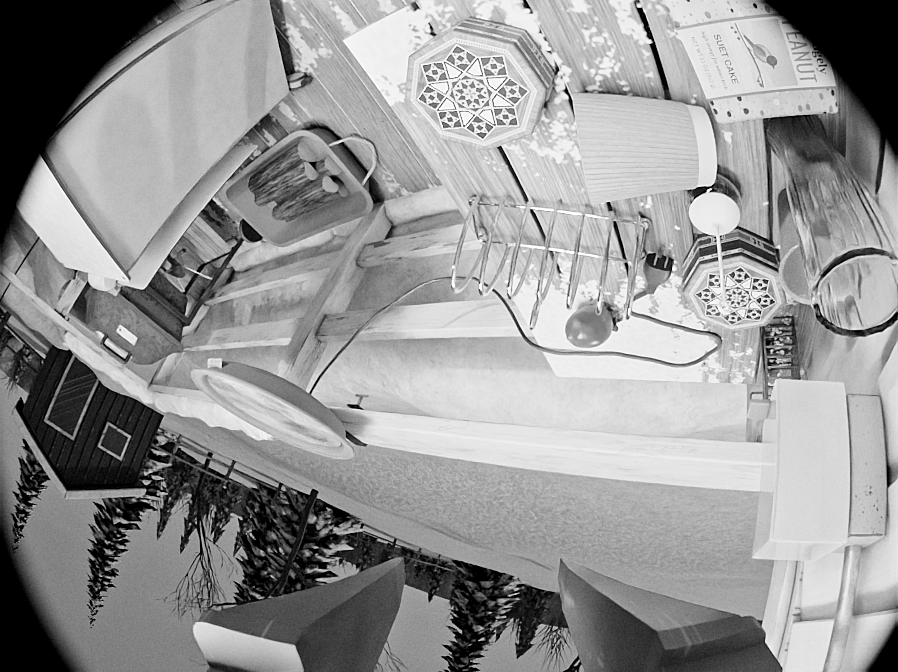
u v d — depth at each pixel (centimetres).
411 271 152.3
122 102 51.8
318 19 86.7
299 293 189.1
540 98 29.4
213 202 179.7
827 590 32.2
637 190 30.9
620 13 23.1
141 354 144.8
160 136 67.8
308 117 124.7
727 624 7.2
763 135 27.5
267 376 75.3
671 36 23.2
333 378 197.2
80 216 54.1
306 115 123.9
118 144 57.0
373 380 176.4
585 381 126.5
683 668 6.8
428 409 167.2
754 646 6.9
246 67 82.4
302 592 10.0
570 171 40.7
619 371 72.0
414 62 28.7
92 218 58.8
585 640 11.3
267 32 81.1
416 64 28.9
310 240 183.1
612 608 9.8
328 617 8.8
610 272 52.3
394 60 33.1
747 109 21.8
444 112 33.2
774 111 20.6
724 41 17.8
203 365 262.7
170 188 79.0
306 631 7.8
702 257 39.8
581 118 27.5
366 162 140.7
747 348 54.6
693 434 169.8
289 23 88.0
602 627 10.2
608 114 27.1
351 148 135.7
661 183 29.6
